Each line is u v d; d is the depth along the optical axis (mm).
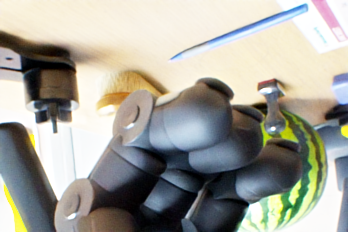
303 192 626
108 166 113
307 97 651
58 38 394
